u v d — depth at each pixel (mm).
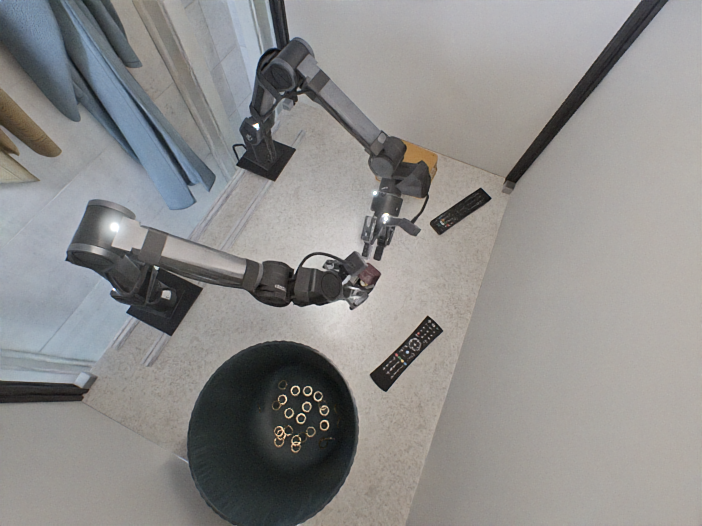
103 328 1321
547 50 703
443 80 860
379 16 791
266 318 854
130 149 1033
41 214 919
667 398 258
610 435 295
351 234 956
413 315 869
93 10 732
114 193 1099
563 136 767
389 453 745
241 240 938
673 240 319
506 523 381
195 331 836
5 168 668
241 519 448
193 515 537
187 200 1192
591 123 639
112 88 802
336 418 758
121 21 890
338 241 946
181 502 557
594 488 287
